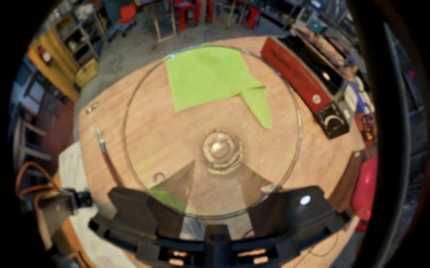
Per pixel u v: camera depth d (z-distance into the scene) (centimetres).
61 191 9.0
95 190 15.8
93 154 18.3
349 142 31.3
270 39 27.8
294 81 30.1
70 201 10.1
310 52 23.0
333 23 127.1
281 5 199.8
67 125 75.3
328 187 24.3
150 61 122.7
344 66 25.6
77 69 84.8
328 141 29.1
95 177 16.8
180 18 130.9
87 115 20.6
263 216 6.3
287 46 26.9
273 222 5.1
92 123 20.4
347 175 23.7
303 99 32.4
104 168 18.1
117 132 21.2
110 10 118.0
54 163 52.4
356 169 21.6
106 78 106.5
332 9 103.4
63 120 74.4
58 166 54.8
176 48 135.6
